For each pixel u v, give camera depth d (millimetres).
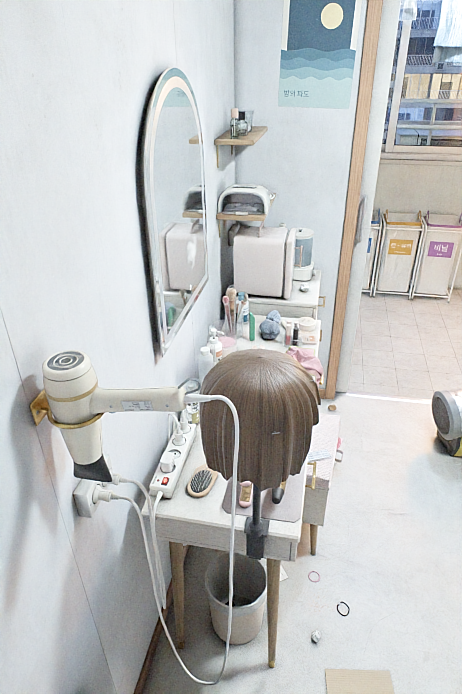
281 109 2059
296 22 1884
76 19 804
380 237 3933
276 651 1624
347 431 2554
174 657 1612
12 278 708
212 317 2051
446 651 1612
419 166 3600
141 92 1098
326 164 2138
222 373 888
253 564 1671
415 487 2222
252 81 2025
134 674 1455
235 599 1778
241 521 1186
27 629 835
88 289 942
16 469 762
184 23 1339
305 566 1892
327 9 1842
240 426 857
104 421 1074
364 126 2019
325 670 1566
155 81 1174
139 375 1262
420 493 2192
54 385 733
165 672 1572
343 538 1998
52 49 746
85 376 746
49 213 785
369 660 1593
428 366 3058
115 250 1046
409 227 3583
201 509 1219
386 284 3853
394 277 3811
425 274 3751
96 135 913
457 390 2305
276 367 876
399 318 3601
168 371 1509
